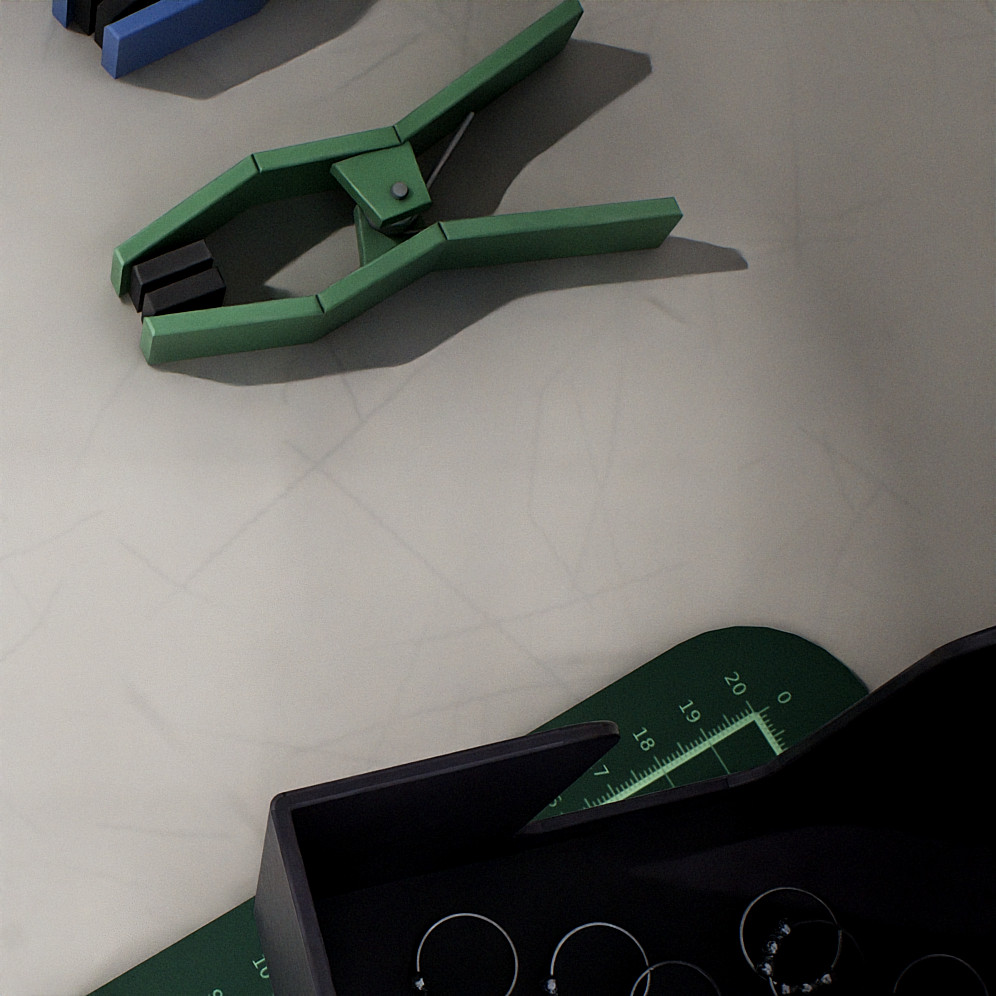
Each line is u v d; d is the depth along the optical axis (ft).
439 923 1.308
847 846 1.325
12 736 1.346
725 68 1.427
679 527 1.375
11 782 1.342
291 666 1.356
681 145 1.417
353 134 1.352
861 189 1.414
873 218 1.411
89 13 1.386
